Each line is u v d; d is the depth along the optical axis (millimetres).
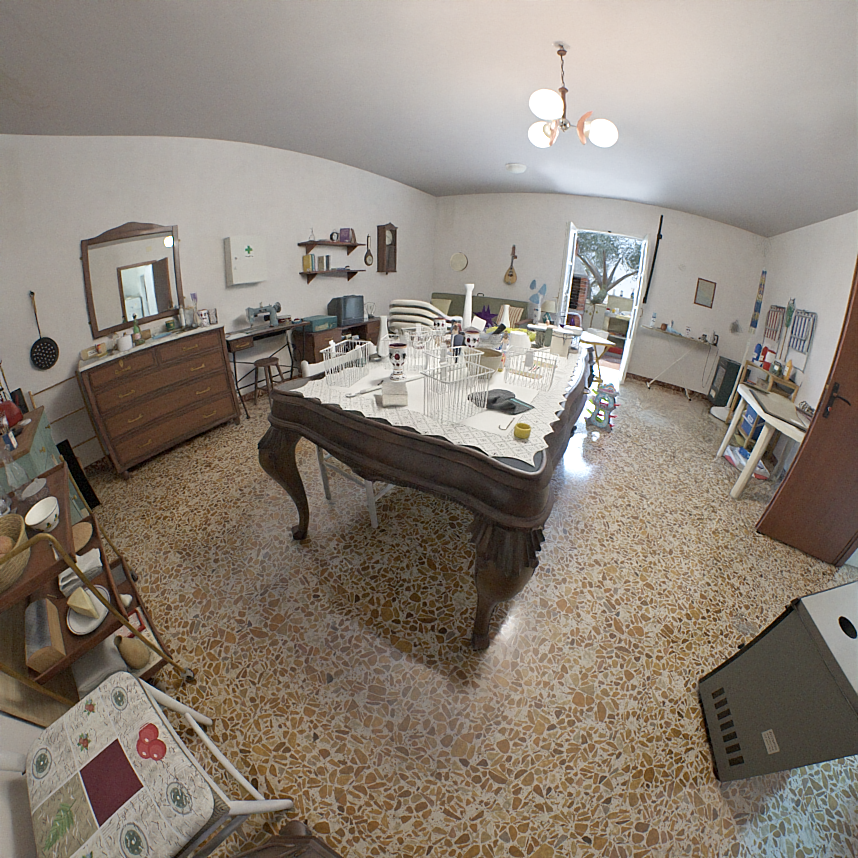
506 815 433
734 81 491
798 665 316
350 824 395
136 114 795
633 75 809
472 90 1374
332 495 1753
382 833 381
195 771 245
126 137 956
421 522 1600
